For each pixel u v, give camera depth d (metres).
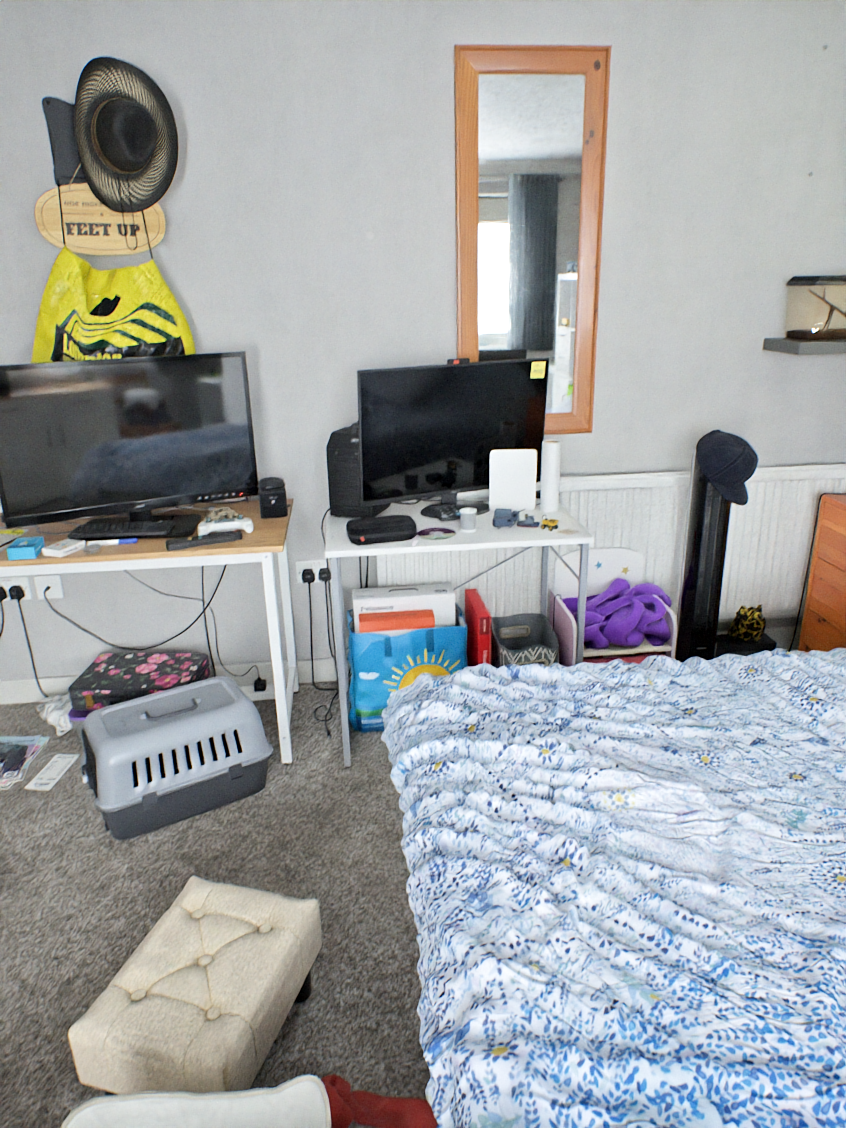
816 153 2.571
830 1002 0.921
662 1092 0.838
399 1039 1.579
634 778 1.309
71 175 2.207
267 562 2.255
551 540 2.274
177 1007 1.382
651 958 0.999
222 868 2.054
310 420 2.684
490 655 2.616
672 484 2.790
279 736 2.453
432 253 2.545
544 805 1.283
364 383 2.287
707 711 1.552
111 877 2.032
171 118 2.227
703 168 2.548
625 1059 0.865
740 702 1.584
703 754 1.408
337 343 2.608
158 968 1.462
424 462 2.471
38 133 2.315
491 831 1.229
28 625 2.821
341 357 2.625
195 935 1.536
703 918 1.050
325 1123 1.117
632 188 2.545
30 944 1.829
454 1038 0.940
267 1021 1.431
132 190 2.270
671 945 1.016
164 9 2.246
